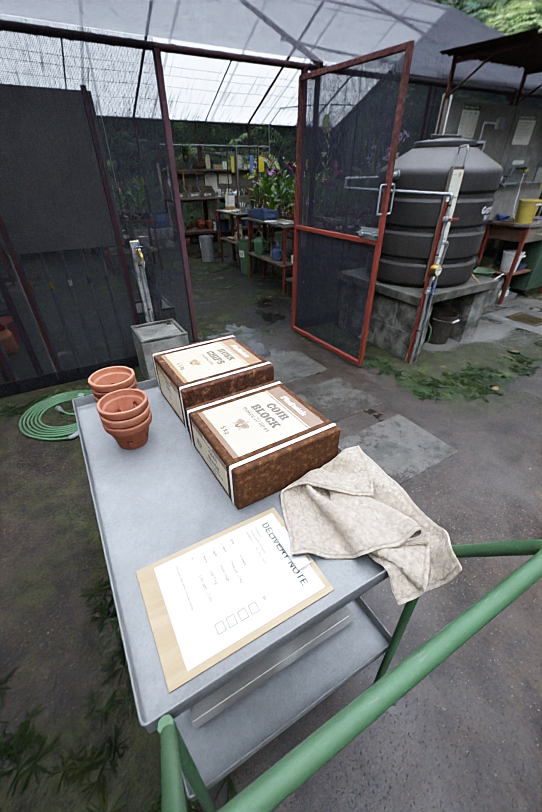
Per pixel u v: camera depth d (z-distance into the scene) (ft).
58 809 3.053
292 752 1.023
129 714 3.567
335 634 3.397
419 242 8.925
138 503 2.753
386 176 7.123
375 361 9.884
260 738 2.787
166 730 1.523
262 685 3.068
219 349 3.914
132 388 3.499
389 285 9.792
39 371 8.574
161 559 2.349
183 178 23.579
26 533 5.330
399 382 8.932
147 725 1.577
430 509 5.660
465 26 16.575
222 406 3.158
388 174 7.073
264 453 2.635
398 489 2.661
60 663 3.935
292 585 2.197
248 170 26.013
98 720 3.531
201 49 7.196
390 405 8.124
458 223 8.581
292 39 8.612
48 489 6.054
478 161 8.137
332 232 8.838
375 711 1.093
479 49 9.162
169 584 2.207
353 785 3.156
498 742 3.387
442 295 9.244
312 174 8.934
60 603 4.474
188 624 2.014
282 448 2.685
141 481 2.946
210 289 15.889
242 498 2.633
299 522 2.554
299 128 8.732
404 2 16.376
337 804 3.064
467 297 10.385
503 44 8.873
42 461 6.632
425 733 3.439
